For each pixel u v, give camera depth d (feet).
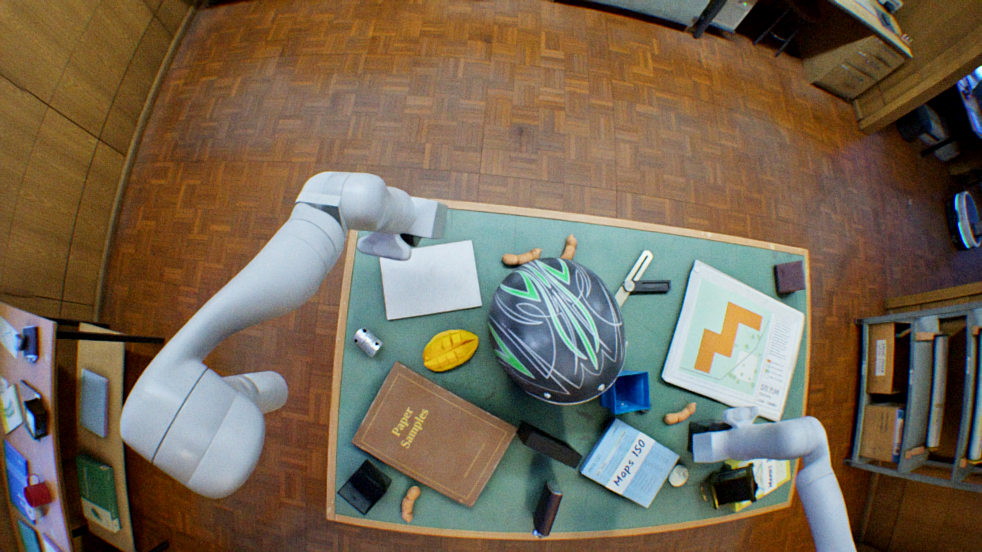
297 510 4.876
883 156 6.480
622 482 2.718
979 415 2.435
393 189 1.963
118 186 5.289
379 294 2.965
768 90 6.427
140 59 5.090
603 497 2.780
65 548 2.329
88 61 3.859
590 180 5.851
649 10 6.082
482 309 2.981
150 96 5.628
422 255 2.996
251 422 0.839
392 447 2.682
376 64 6.037
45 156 3.486
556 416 2.875
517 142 5.896
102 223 5.016
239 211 5.544
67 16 3.061
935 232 6.302
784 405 2.947
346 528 4.875
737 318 3.017
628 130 6.032
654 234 3.138
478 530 2.708
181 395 0.732
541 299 2.210
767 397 2.915
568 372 2.128
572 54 6.232
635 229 3.141
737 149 6.116
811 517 1.352
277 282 1.105
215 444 0.740
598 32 6.356
